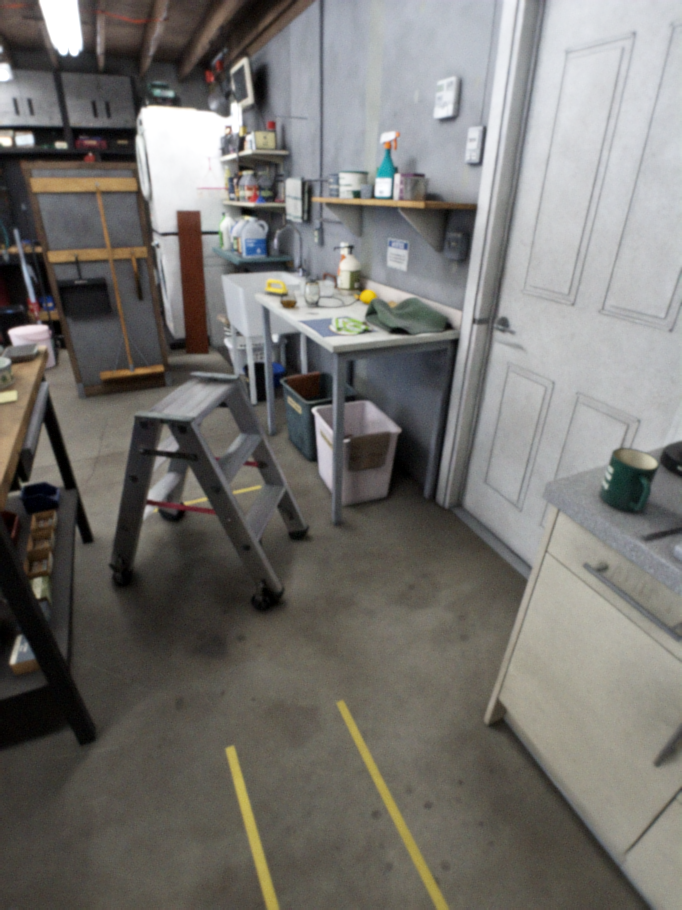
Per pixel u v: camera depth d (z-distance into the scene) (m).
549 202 1.557
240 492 2.464
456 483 2.305
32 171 2.794
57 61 4.172
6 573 0.978
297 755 1.307
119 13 3.417
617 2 1.214
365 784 1.242
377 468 2.321
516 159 1.630
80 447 2.856
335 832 1.141
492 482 2.117
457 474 2.277
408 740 1.350
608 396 1.507
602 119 1.328
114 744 1.315
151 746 1.315
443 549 2.099
